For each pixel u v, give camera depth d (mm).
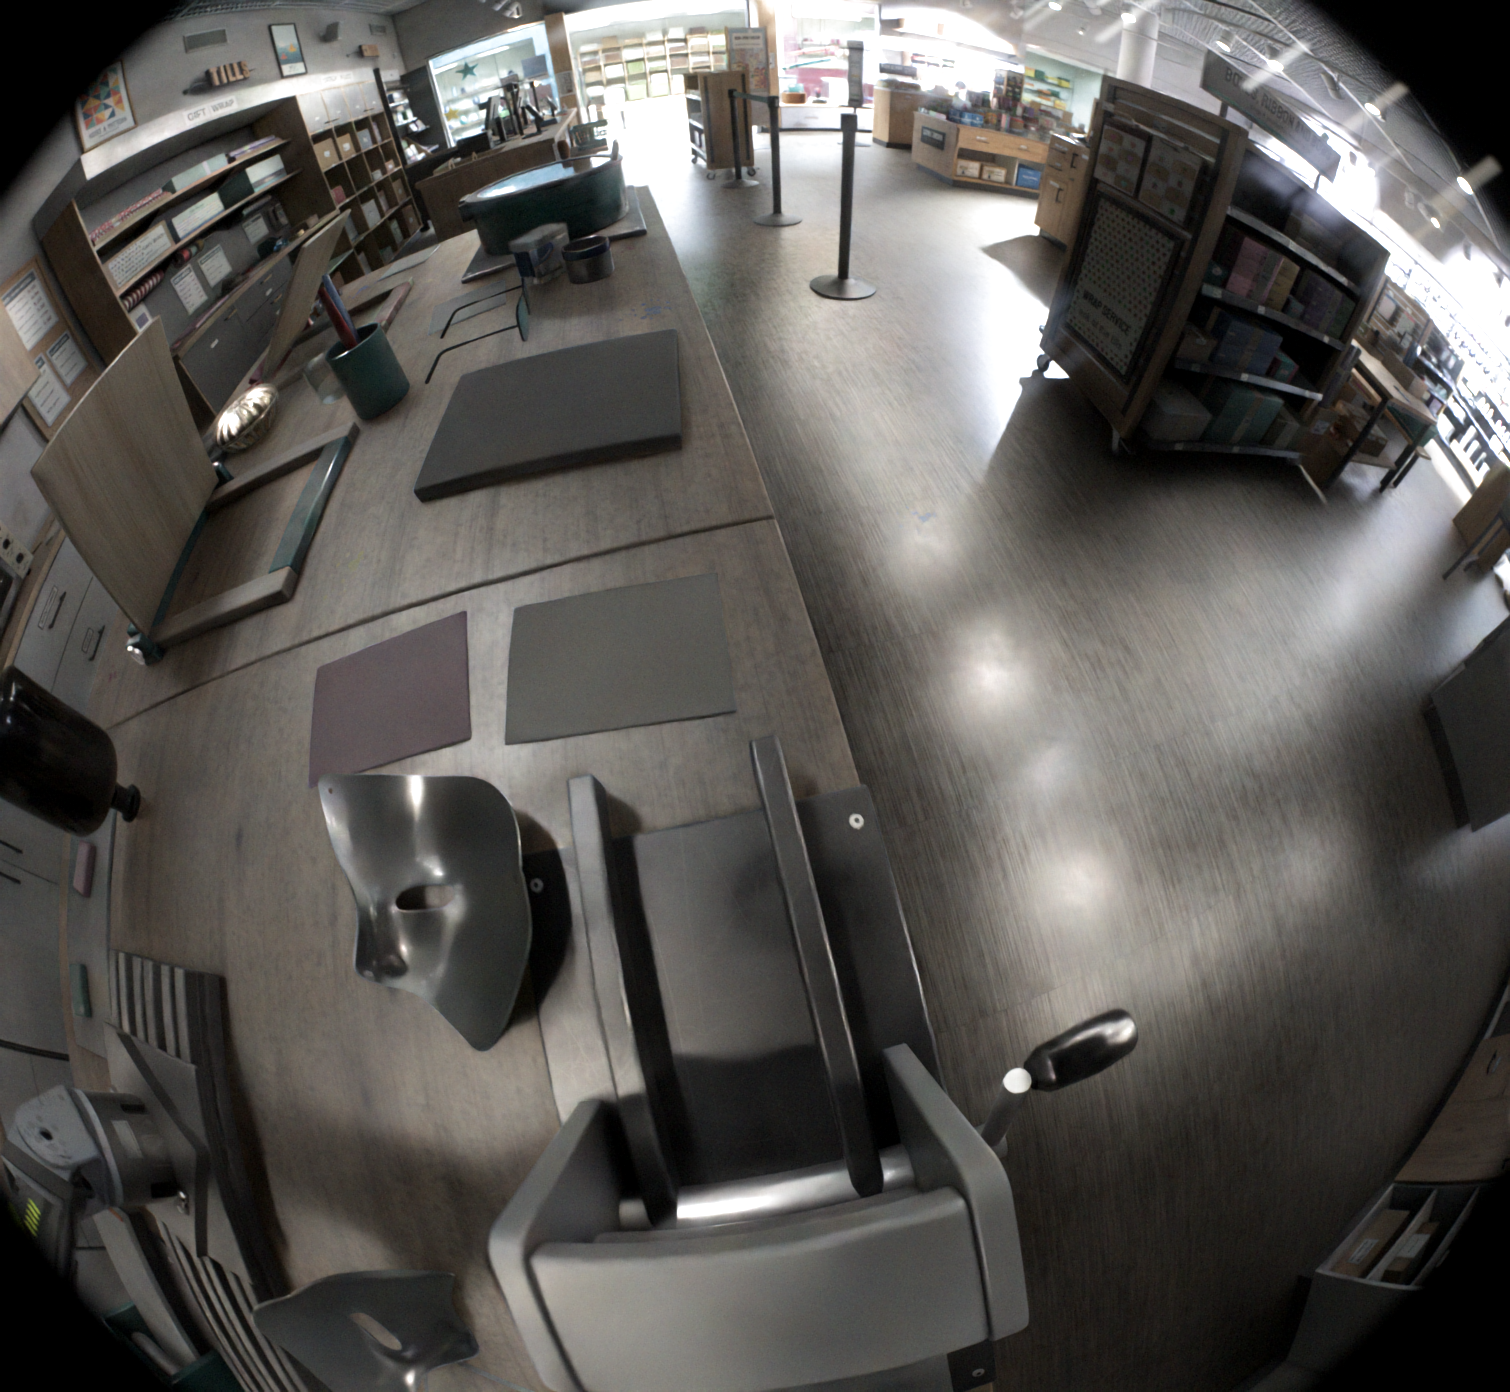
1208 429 1488
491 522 424
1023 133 2907
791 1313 99
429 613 388
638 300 592
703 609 370
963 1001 1015
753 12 3288
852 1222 120
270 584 400
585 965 269
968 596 1440
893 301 2215
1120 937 1032
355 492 468
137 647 367
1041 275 2487
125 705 380
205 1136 167
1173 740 1225
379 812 302
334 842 278
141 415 295
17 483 615
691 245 2666
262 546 453
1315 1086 716
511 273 700
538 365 503
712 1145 225
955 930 1083
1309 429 1493
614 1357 89
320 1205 192
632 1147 205
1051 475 1648
